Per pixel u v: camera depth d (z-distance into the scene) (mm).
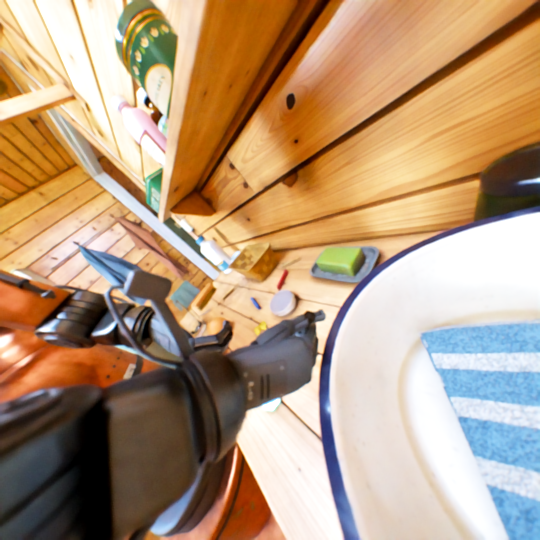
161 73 207
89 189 1416
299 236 512
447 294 178
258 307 470
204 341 221
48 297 189
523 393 116
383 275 179
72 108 634
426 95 173
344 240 421
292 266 508
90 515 54
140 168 740
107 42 326
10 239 1154
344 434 117
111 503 58
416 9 138
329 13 165
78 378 287
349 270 314
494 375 130
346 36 171
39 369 263
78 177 1369
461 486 116
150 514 62
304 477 177
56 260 1295
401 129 206
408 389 170
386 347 188
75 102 585
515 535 86
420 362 180
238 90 237
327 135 259
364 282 185
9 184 1063
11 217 1154
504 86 143
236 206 569
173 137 230
